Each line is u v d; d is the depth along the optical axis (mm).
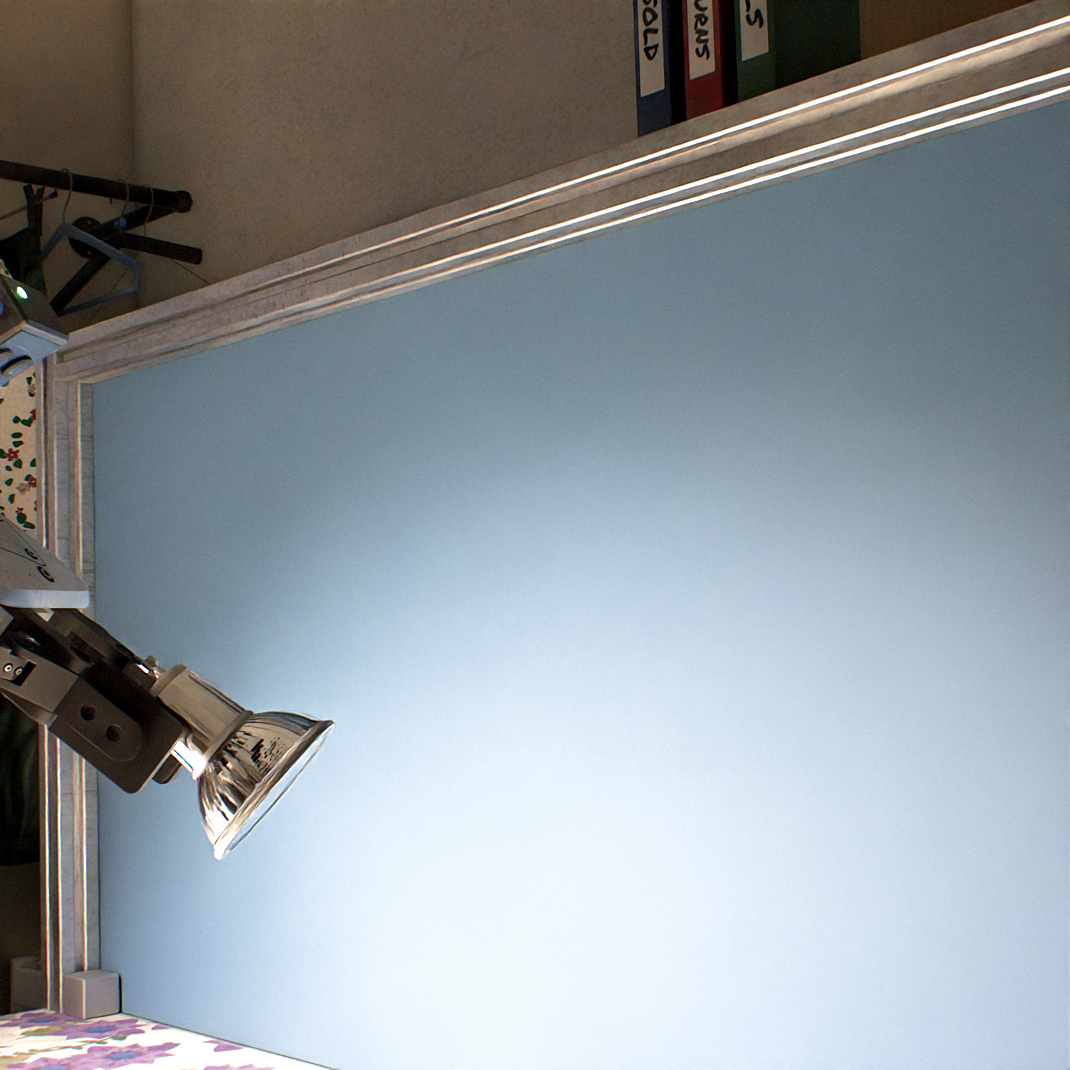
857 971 957
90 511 1626
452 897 1221
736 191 1026
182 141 2648
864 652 959
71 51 2692
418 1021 1246
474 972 1201
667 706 1070
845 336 975
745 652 1024
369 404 1309
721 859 1034
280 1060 1359
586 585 1127
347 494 1328
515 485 1182
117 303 2715
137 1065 1357
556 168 1099
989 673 899
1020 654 886
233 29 2551
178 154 2655
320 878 1342
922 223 938
